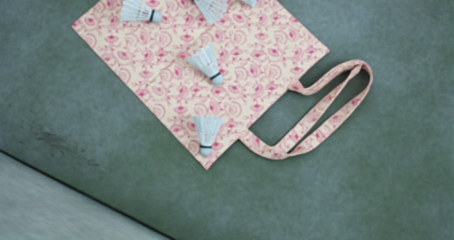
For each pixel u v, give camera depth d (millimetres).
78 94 915
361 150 899
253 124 907
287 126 907
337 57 936
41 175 859
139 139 898
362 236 867
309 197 880
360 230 869
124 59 920
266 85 910
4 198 525
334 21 951
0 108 908
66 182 881
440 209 878
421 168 893
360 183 886
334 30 947
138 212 871
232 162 891
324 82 904
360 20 952
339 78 927
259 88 909
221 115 897
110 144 896
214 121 838
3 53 930
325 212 875
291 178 887
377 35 946
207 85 909
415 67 933
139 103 913
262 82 911
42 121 903
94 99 913
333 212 875
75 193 847
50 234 471
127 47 923
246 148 897
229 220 870
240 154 895
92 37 931
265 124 907
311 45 932
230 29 933
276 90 907
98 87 918
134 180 883
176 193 879
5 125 901
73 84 919
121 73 919
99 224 660
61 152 891
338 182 886
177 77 912
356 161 895
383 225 871
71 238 499
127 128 902
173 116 900
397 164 894
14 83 918
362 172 891
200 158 887
